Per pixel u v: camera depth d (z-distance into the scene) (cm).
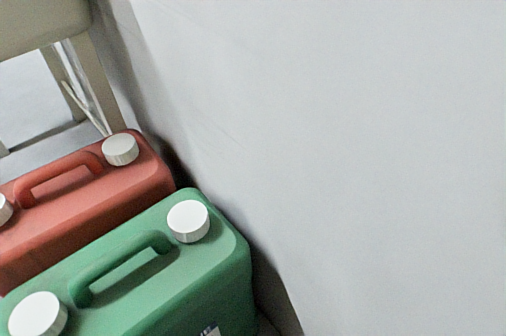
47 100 143.8
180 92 53.9
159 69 56.1
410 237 29.1
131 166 67.3
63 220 59.9
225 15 34.2
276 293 66.2
